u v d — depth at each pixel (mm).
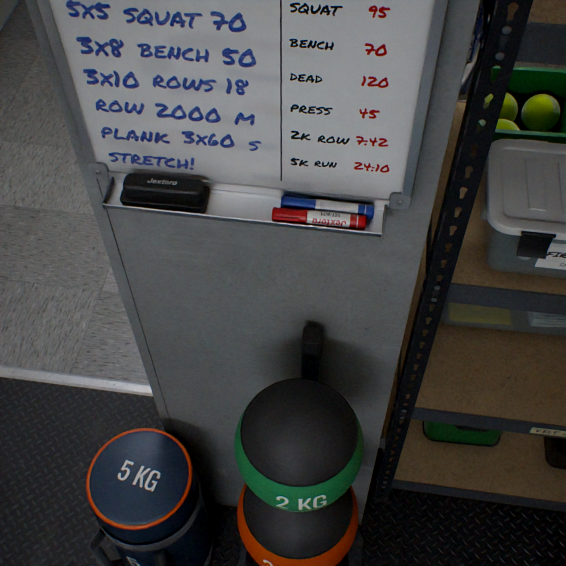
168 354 1285
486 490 1758
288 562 1230
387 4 678
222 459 1631
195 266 1065
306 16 700
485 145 897
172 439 1445
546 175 1093
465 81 2642
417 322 1219
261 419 1021
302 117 800
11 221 2454
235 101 795
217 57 753
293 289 1076
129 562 1533
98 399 2056
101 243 2395
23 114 2775
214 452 1606
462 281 1135
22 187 2548
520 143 1130
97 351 2149
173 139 854
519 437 1839
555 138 1203
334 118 794
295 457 988
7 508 1872
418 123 779
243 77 768
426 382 1504
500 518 1850
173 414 1480
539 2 788
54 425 2009
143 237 1028
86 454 1958
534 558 1791
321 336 1107
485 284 1132
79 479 1917
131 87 800
